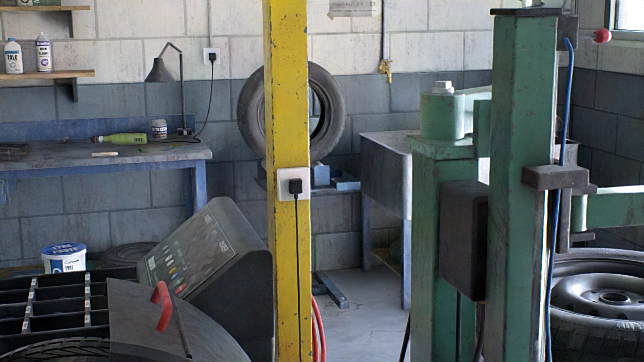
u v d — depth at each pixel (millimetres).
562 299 1869
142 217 4520
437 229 1684
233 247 1789
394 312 4202
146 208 4517
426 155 1685
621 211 1503
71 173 3786
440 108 1683
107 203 4456
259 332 1758
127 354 1299
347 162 4760
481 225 1516
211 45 4413
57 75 4069
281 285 2313
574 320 1679
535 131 1417
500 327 1490
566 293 1881
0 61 4181
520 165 1422
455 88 4841
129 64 4346
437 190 1667
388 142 4754
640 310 1780
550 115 1418
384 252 4742
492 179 1483
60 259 3970
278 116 2217
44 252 3997
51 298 2038
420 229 1753
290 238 2293
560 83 5009
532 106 1406
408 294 4215
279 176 2218
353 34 4624
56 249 4049
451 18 4751
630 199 1501
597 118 4793
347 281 4674
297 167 2253
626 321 1692
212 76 4419
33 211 4366
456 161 1666
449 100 1679
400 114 4785
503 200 1447
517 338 1488
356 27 4619
